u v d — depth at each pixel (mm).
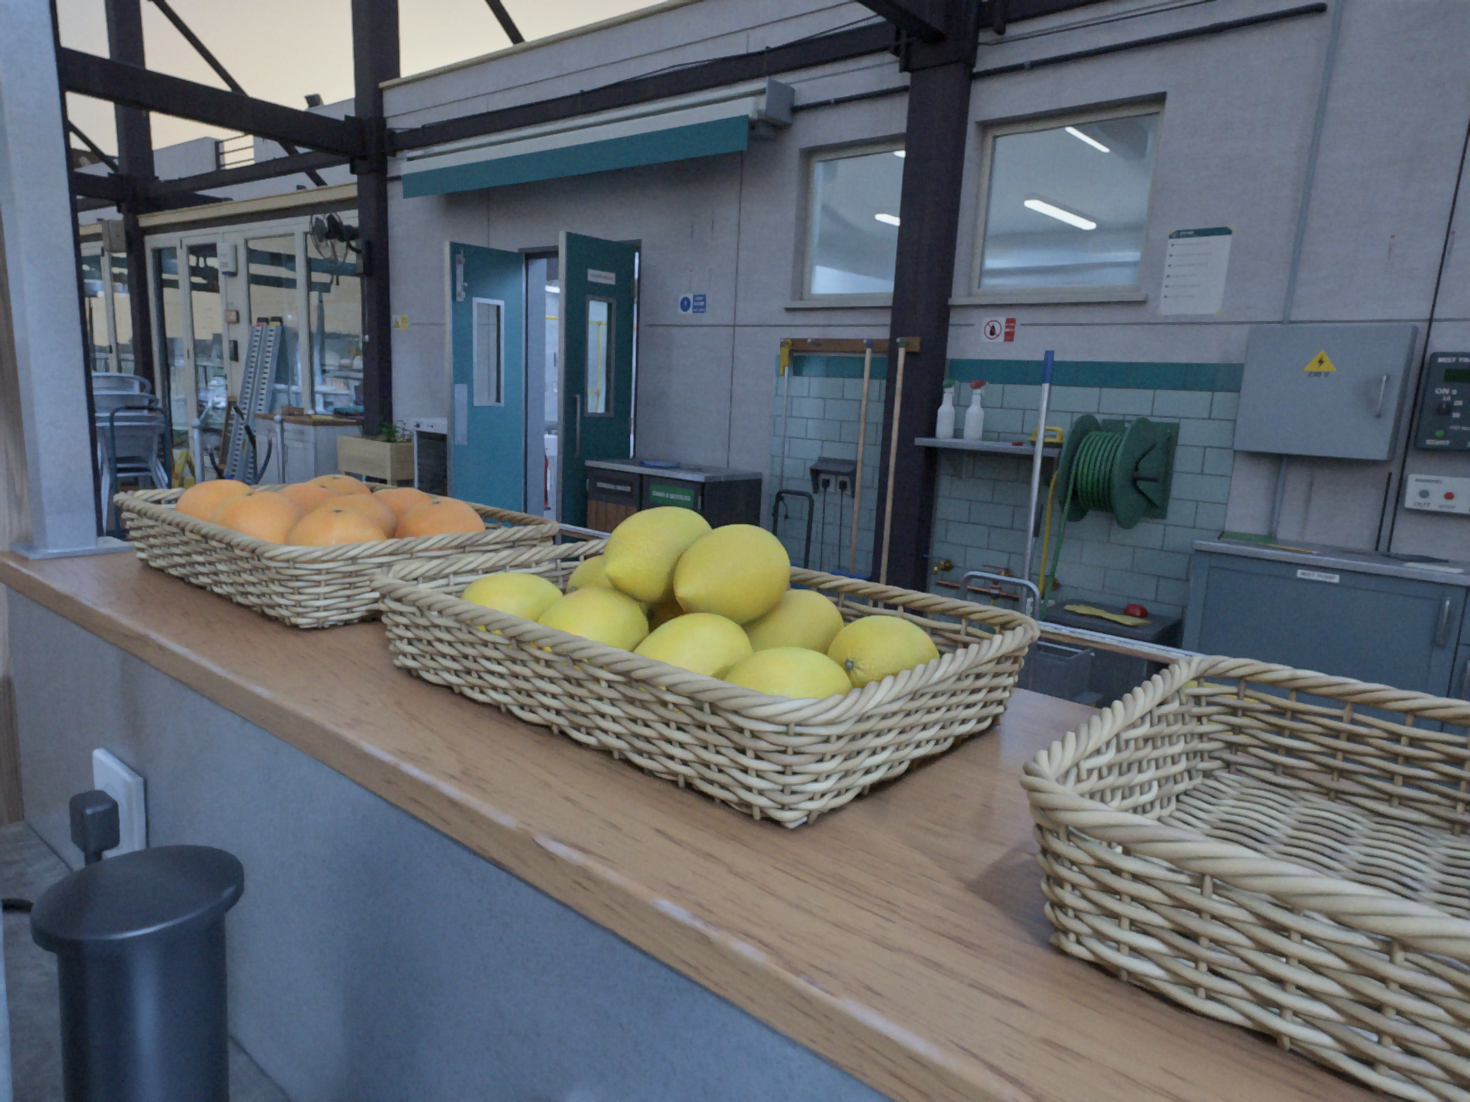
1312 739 470
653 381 5336
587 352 5133
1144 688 436
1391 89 3104
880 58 4234
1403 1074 273
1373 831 439
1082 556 3872
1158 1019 306
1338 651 3043
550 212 5743
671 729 439
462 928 466
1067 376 3837
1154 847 292
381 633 693
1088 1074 280
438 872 475
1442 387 3027
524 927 432
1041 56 3787
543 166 5347
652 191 5191
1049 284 9687
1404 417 3160
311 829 560
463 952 467
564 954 415
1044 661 3195
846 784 425
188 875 513
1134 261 8862
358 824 523
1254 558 3162
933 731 479
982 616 579
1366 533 3257
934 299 4071
